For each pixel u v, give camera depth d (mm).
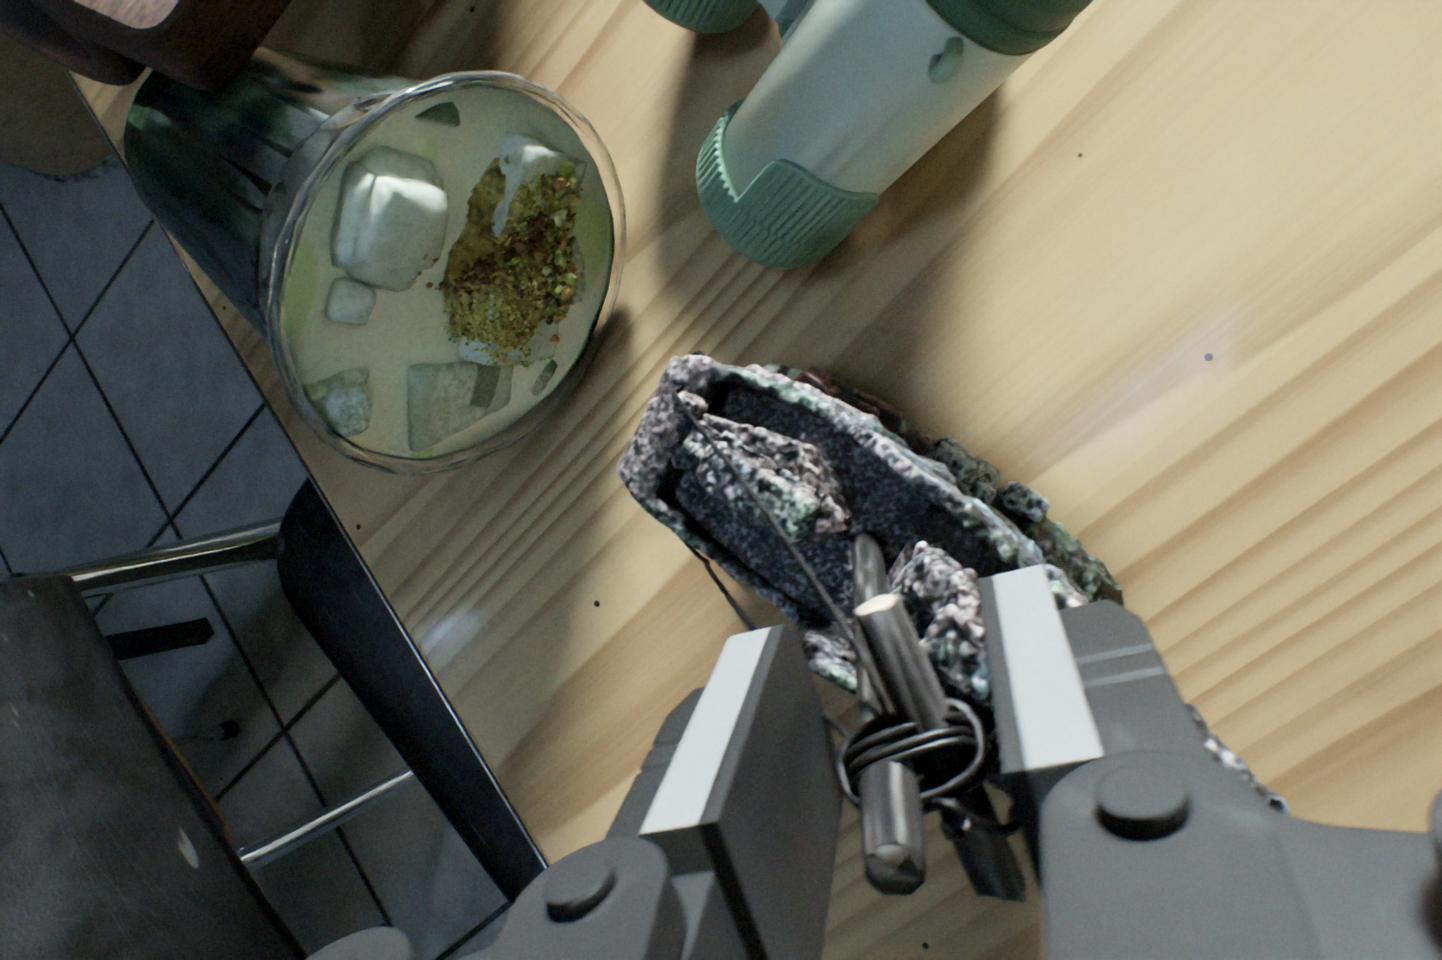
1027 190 209
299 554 708
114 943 431
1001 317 212
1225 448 193
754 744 80
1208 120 194
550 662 262
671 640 246
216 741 1405
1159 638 198
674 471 180
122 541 1498
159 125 230
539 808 264
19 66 1278
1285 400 189
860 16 154
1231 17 193
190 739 1305
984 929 213
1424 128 179
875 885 72
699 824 68
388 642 669
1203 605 195
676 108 246
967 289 215
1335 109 185
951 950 216
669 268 247
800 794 88
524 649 266
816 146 177
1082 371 204
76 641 530
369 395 206
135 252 1486
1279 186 189
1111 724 69
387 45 288
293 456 1339
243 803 1380
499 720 269
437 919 1228
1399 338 181
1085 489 204
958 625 129
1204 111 195
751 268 237
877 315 223
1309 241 187
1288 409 188
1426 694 179
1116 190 202
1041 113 208
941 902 217
